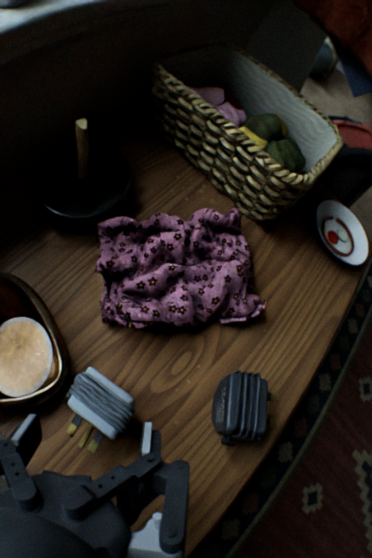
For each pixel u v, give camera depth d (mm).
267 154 316
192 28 441
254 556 837
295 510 930
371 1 314
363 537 908
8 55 236
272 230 412
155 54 431
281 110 439
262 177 336
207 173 416
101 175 376
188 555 233
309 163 449
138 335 312
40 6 223
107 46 350
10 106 300
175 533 112
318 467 1014
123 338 307
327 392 1153
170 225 340
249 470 278
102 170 379
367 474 1031
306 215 443
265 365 329
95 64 359
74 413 266
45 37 255
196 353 318
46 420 257
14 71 270
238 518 889
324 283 397
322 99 2254
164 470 163
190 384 303
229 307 324
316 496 964
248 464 281
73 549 84
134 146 421
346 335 1288
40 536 81
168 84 348
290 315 363
